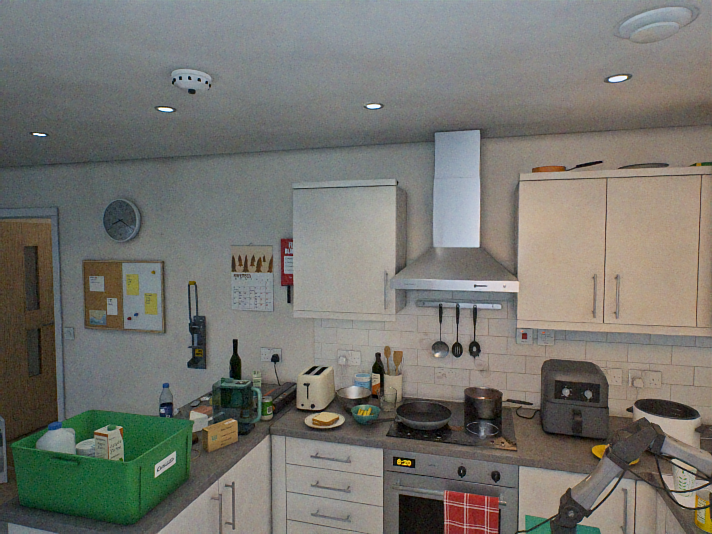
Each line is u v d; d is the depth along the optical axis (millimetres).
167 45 1304
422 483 2062
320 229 2433
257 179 2874
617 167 2324
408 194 2620
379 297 2364
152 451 1528
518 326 2188
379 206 2340
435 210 2358
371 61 1422
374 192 2344
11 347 4135
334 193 2402
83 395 3338
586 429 2063
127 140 2528
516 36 1250
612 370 2358
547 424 2117
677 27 1135
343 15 1133
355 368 2748
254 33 1230
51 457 1508
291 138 2484
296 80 1589
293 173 2806
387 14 1128
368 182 2337
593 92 1722
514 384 2503
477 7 1095
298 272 2480
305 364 2846
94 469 1467
